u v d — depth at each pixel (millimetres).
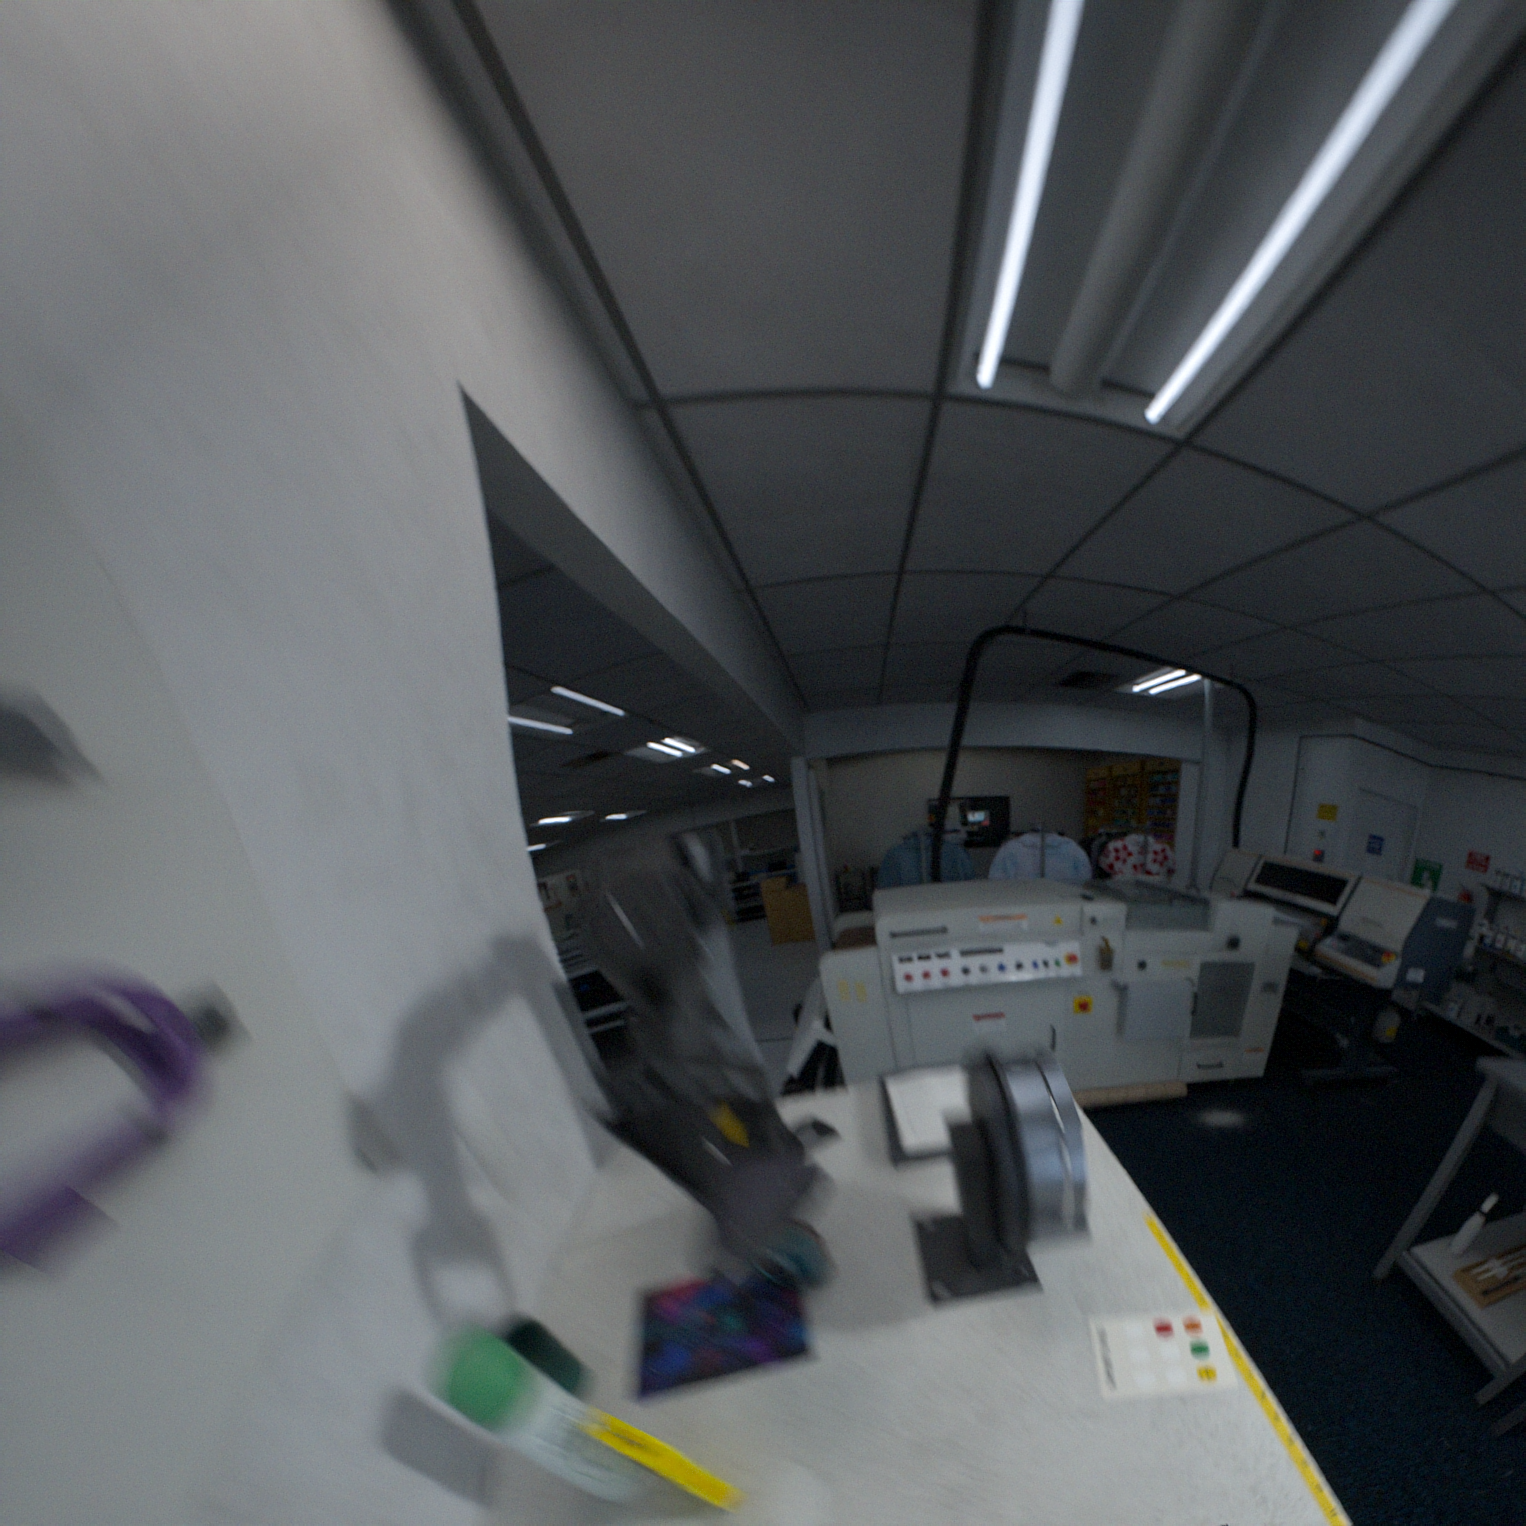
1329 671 1770
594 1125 686
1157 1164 2169
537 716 1204
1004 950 1817
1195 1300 528
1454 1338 1505
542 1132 547
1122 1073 2387
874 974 1755
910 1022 1925
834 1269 551
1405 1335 1523
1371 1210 1981
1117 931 1876
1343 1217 1946
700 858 364
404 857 204
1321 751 3085
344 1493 147
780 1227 329
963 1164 442
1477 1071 3189
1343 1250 1811
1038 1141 405
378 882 184
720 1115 353
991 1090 397
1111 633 1700
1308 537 514
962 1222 540
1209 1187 2064
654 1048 281
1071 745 3835
